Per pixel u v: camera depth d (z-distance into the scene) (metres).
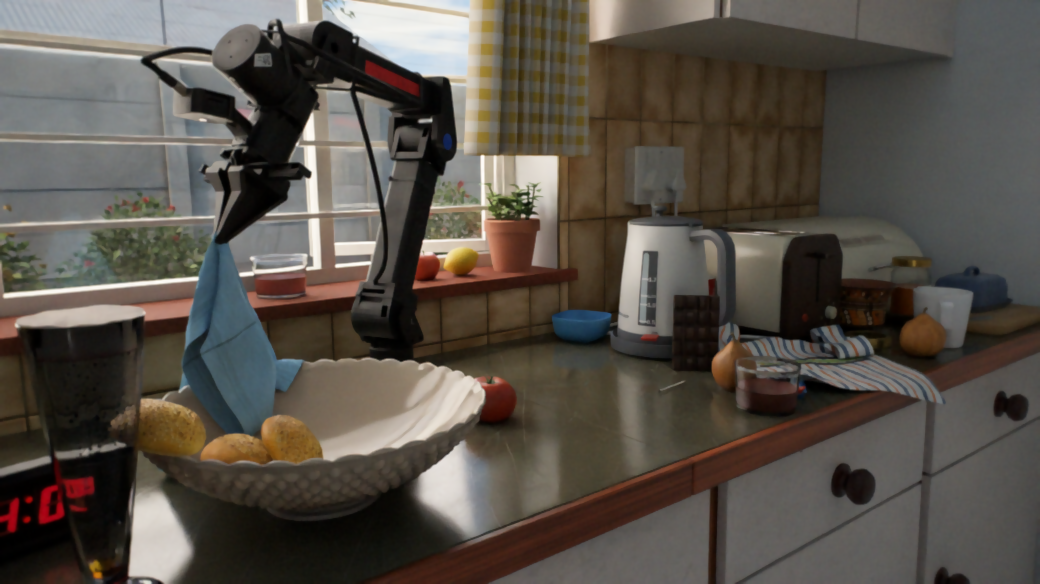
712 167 1.739
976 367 1.285
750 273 1.403
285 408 0.838
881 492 1.185
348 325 1.208
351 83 0.936
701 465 0.837
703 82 1.688
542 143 1.331
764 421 0.954
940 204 1.808
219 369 0.764
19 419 0.948
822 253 1.363
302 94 0.847
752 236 1.419
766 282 1.379
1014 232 1.697
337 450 0.804
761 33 1.390
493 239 1.434
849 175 1.970
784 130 1.900
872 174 1.924
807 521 1.054
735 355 1.062
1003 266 1.720
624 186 1.566
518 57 1.259
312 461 0.580
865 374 1.146
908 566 1.275
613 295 1.583
